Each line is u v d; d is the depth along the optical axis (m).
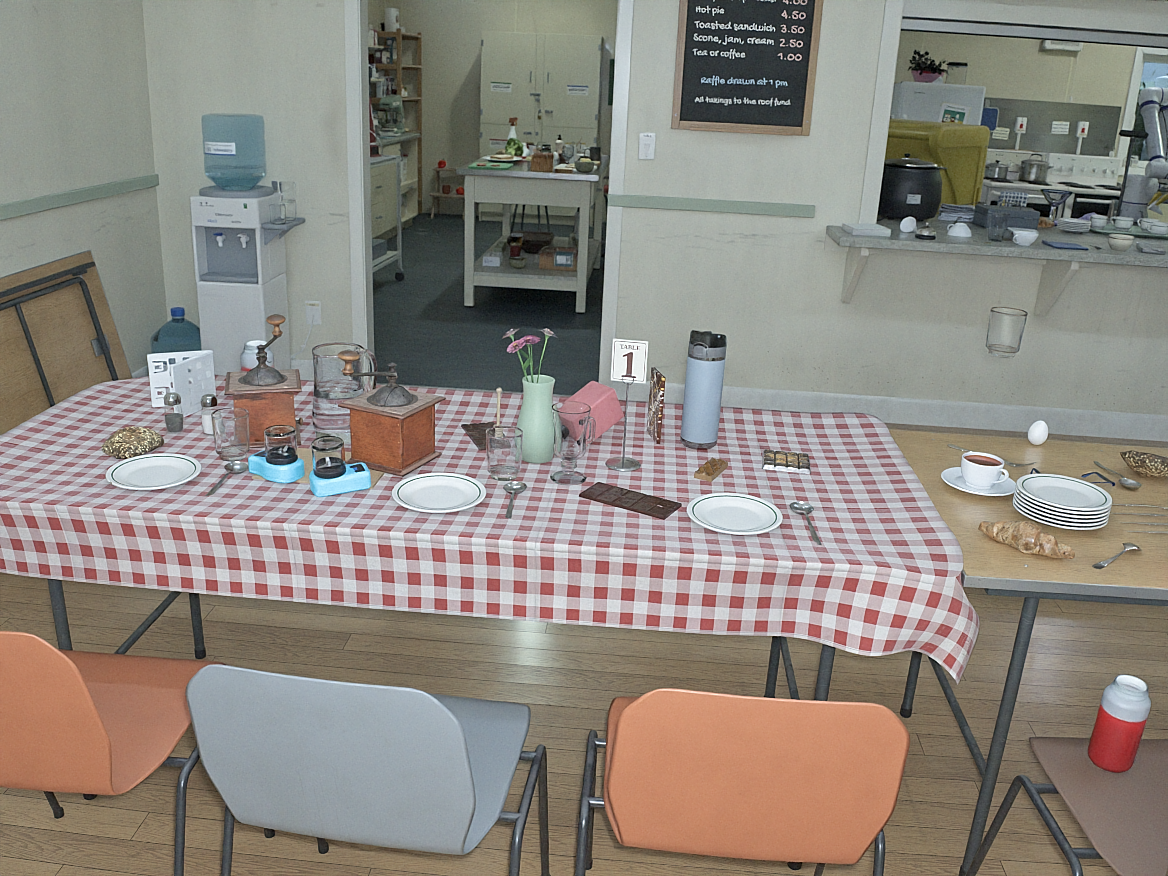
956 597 1.645
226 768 1.336
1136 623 2.973
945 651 1.674
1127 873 1.396
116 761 1.544
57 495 1.767
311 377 4.867
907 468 2.057
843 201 4.404
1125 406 4.602
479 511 1.805
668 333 4.667
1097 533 1.828
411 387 2.438
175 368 2.163
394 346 5.626
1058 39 4.246
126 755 1.558
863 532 1.788
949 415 4.670
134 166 4.416
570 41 9.853
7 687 1.322
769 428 2.298
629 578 1.682
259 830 2.019
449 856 1.978
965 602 1.659
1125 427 4.618
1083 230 4.626
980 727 2.454
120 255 4.356
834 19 4.159
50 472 1.886
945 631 1.659
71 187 3.936
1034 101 7.925
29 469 1.890
